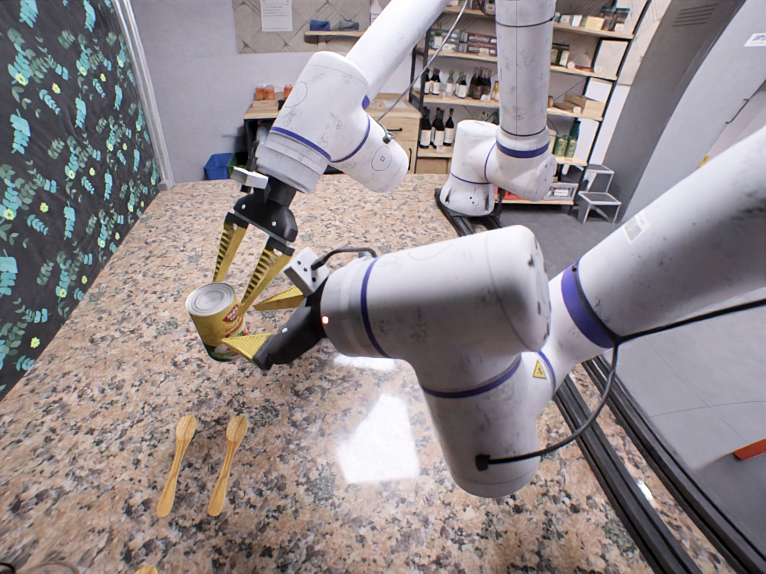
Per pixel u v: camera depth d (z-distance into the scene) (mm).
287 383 681
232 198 1302
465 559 441
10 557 424
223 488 499
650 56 2446
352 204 1294
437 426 306
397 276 284
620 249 273
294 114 455
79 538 436
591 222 2947
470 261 249
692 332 1862
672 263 231
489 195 1171
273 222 480
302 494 510
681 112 2316
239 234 526
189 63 2182
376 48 624
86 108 848
